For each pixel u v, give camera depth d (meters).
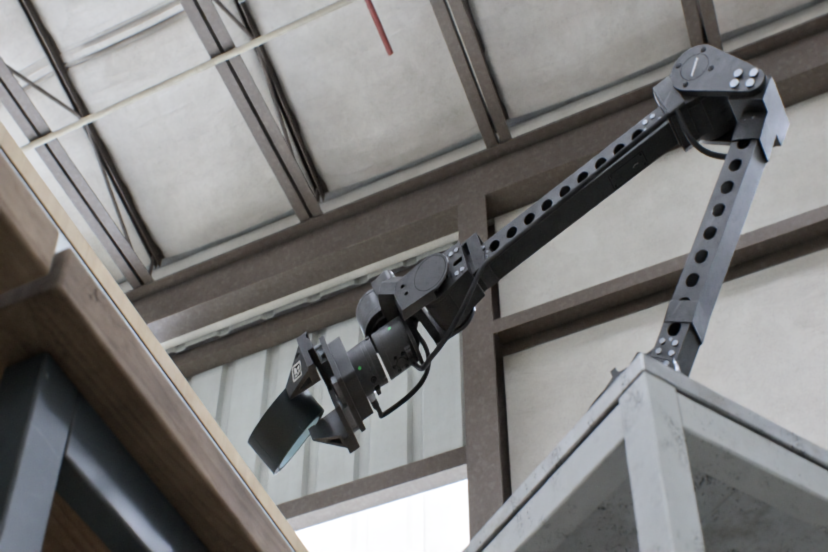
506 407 5.060
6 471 0.720
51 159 5.979
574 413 4.877
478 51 5.533
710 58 1.304
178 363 6.425
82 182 6.078
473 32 5.472
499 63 5.946
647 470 0.787
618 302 5.101
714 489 0.919
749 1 5.635
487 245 1.404
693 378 4.712
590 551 0.977
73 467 0.778
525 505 0.929
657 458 0.781
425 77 6.015
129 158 6.444
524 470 4.821
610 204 5.499
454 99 6.049
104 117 6.331
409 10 5.816
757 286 4.837
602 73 5.899
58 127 6.390
